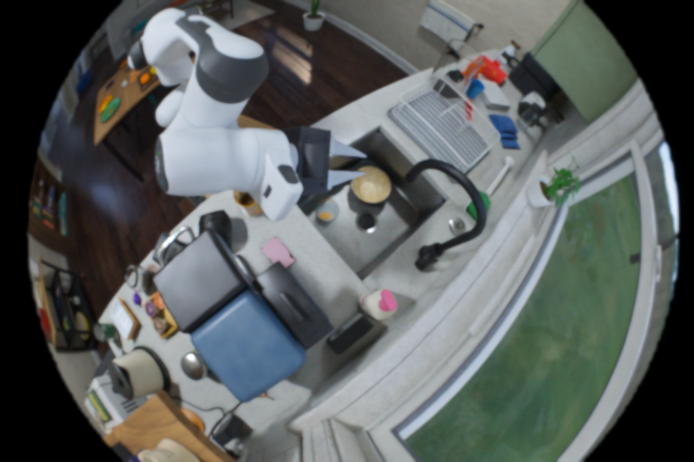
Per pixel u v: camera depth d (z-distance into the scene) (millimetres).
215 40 206
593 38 210
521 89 1146
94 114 1521
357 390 456
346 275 742
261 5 2313
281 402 615
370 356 609
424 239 808
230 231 647
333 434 362
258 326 399
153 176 1564
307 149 362
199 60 200
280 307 456
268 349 392
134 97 908
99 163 1454
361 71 2117
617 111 293
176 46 246
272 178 312
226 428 467
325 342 686
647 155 206
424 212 1008
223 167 271
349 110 883
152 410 190
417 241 802
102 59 1727
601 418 59
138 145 1588
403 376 478
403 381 475
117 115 863
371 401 454
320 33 2216
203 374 508
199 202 1440
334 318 707
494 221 767
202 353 366
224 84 223
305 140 363
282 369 387
